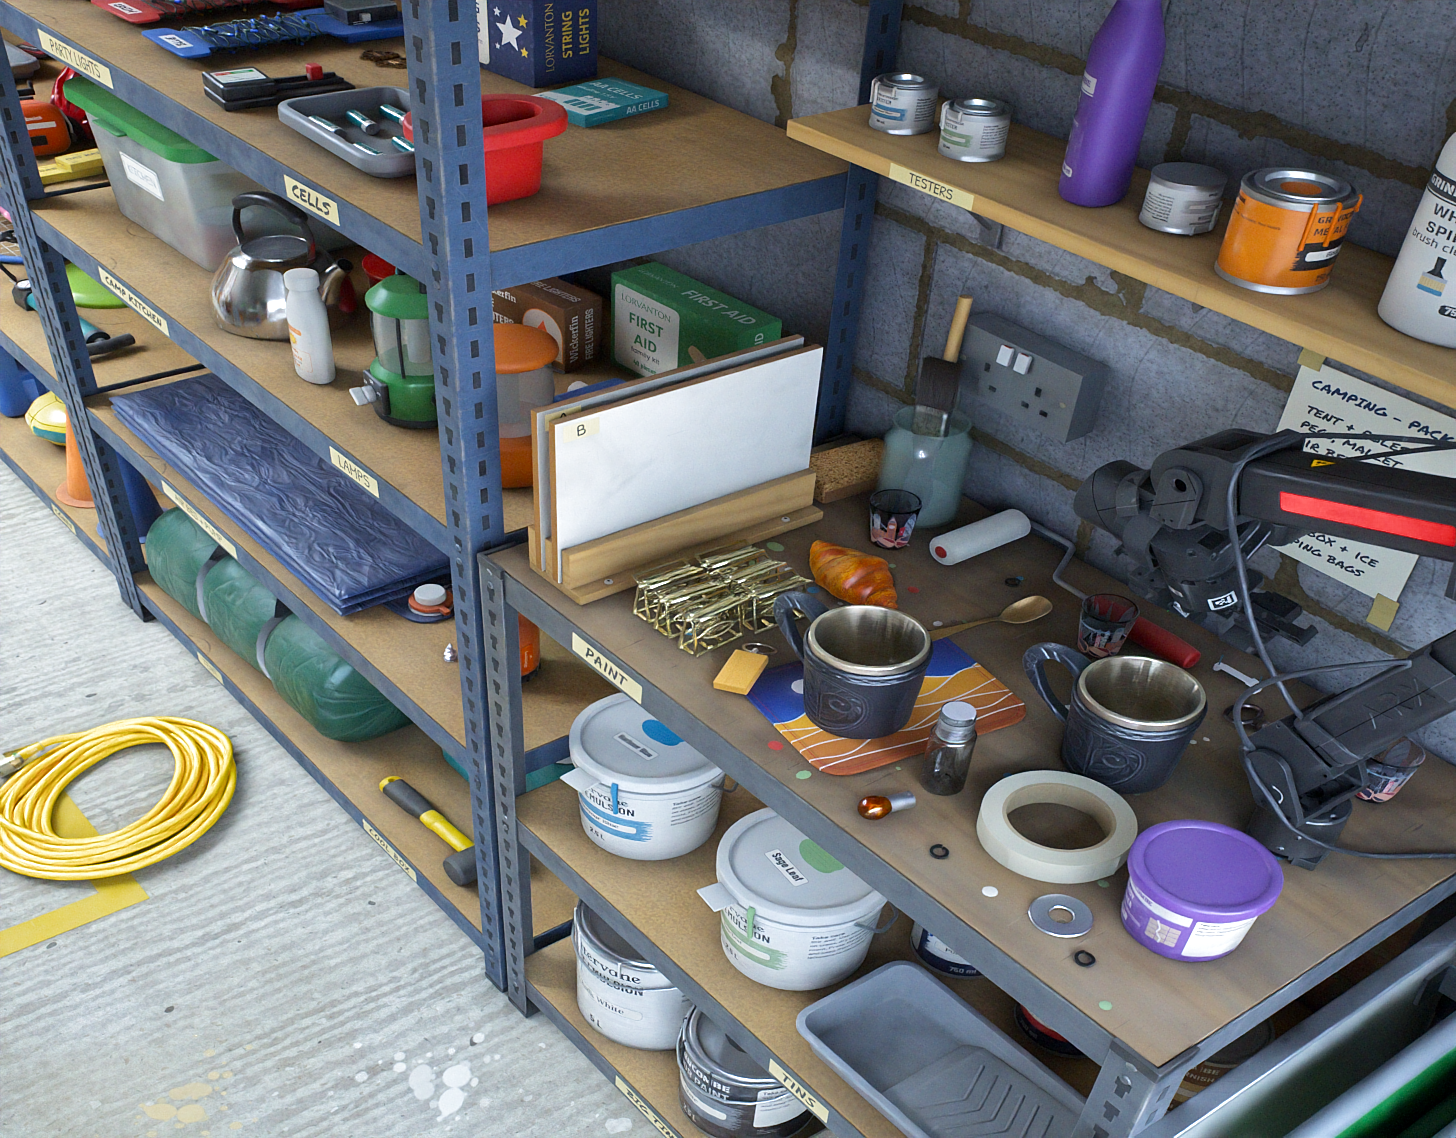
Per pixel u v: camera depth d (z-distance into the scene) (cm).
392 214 139.2
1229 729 135.9
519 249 135.1
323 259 188.0
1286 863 122.8
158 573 256.4
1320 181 110.7
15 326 261.5
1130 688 130.7
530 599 148.9
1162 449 143.5
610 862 172.8
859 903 149.8
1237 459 109.0
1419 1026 138.0
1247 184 109.1
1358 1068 133.4
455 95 121.9
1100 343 143.6
